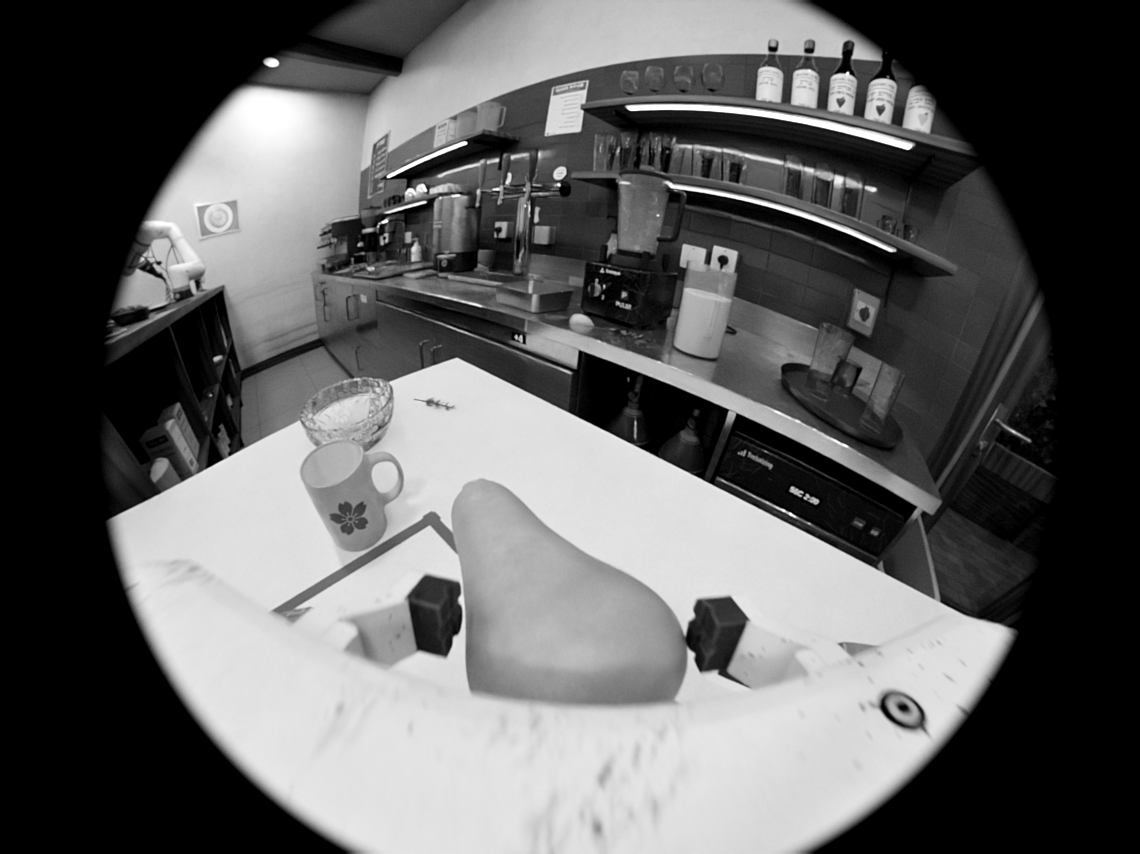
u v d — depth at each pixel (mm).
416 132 1575
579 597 75
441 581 76
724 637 66
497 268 1589
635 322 792
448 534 423
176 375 603
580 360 801
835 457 473
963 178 327
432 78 1260
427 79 1285
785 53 442
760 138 678
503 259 1570
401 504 452
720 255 920
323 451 359
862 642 277
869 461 428
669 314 909
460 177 1525
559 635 65
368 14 736
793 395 589
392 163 1882
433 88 1301
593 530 463
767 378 657
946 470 646
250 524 331
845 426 478
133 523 218
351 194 2356
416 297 1101
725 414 1205
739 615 69
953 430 608
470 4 822
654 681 62
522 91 1040
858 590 356
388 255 2330
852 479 538
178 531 254
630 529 470
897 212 514
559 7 676
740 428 660
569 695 55
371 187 2209
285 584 281
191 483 339
